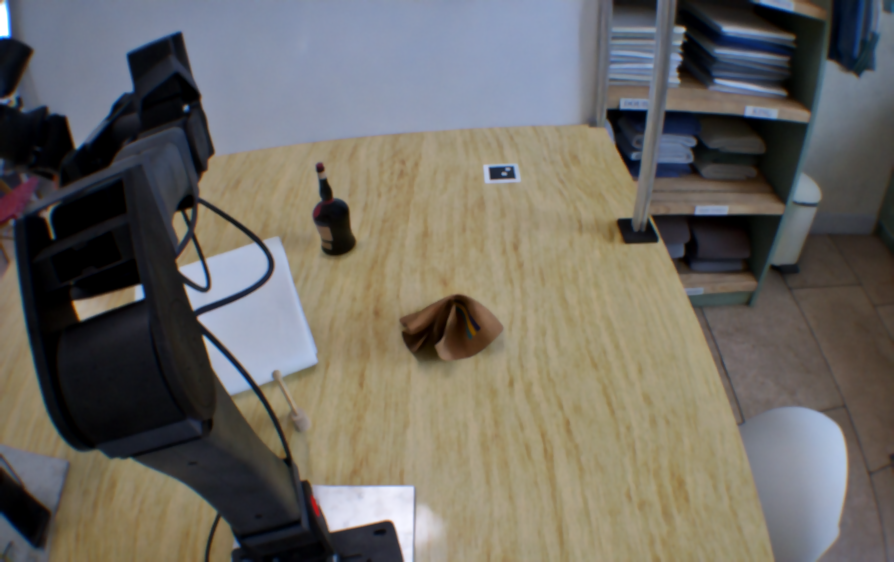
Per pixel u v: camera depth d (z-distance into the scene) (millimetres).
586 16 996
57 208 219
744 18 1317
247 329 754
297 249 912
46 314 202
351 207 991
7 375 728
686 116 1483
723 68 1314
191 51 1015
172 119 428
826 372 1565
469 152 1109
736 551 483
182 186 333
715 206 1509
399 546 517
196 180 384
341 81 1101
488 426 639
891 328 1657
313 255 897
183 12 944
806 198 1700
